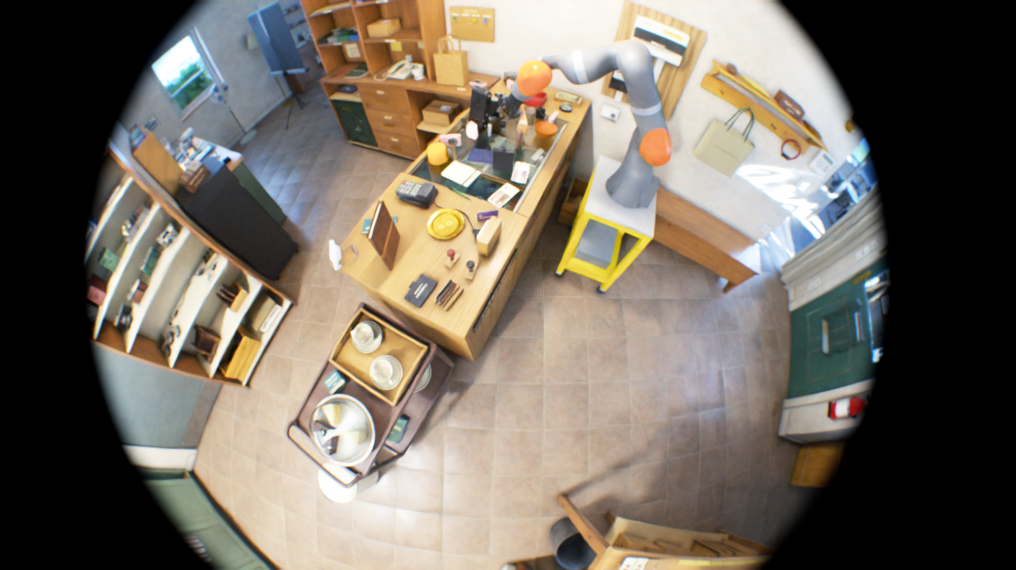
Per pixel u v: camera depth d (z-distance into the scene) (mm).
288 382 1678
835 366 1001
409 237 1094
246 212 1497
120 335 625
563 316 1895
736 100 992
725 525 1079
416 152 2370
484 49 1566
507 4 1204
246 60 2475
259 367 1711
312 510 1273
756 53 703
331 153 2719
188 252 1106
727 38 753
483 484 1430
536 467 1471
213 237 1407
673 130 1433
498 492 1405
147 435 813
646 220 1282
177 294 1084
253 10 1976
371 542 1210
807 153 875
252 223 1582
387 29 1448
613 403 1626
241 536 1022
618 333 1831
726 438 1418
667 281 1994
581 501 1352
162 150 903
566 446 1522
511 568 1110
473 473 1462
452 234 1080
